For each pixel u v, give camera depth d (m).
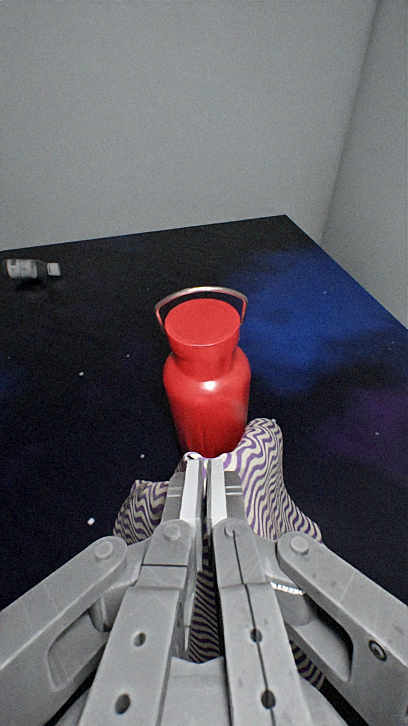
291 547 0.079
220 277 0.662
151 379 0.459
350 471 0.347
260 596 0.063
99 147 0.753
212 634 0.182
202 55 0.674
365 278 0.881
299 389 0.434
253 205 0.939
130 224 0.901
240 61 0.694
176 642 0.061
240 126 0.784
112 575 0.075
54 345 0.523
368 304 0.571
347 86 0.771
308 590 0.072
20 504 0.336
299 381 0.444
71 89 0.668
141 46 0.644
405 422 0.389
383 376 0.445
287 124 0.803
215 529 0.087
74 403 0.432
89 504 0.333
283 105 0.771
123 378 0.463
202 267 0.696
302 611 0.077
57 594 0.069
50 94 0.667
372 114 0.744
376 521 0.309
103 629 0.078
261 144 0.824
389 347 0.487
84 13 0.596
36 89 0.657
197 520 0.094
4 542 0.309
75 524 0.319
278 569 0.080
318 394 0.426
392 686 0.058
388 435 0.377
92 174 0.791
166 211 0.897
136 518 0.208
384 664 0.058
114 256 0.754
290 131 0.816
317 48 0.706
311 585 0.071
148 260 0.731
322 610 0.082
